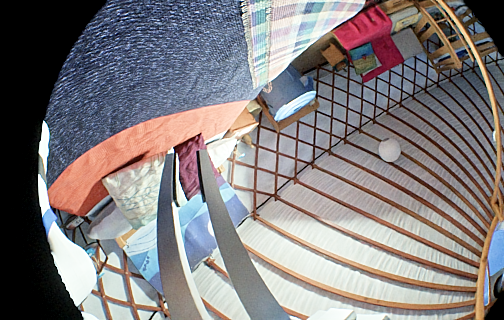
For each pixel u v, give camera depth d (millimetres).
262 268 1139
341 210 1485
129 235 621
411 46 957
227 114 876
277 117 1497
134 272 549
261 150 2049
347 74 2212
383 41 1150
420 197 1052
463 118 845
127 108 216
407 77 1774
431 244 673
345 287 793
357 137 2386
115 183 328
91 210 230
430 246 679
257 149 1969
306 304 756
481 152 521
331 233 1298
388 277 695
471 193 569
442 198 869
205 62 334
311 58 1831
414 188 1191
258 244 1405
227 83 540
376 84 2107
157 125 424
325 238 1272
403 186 1303
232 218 1510
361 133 2408
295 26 360
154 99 297
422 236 806
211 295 860
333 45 1485
